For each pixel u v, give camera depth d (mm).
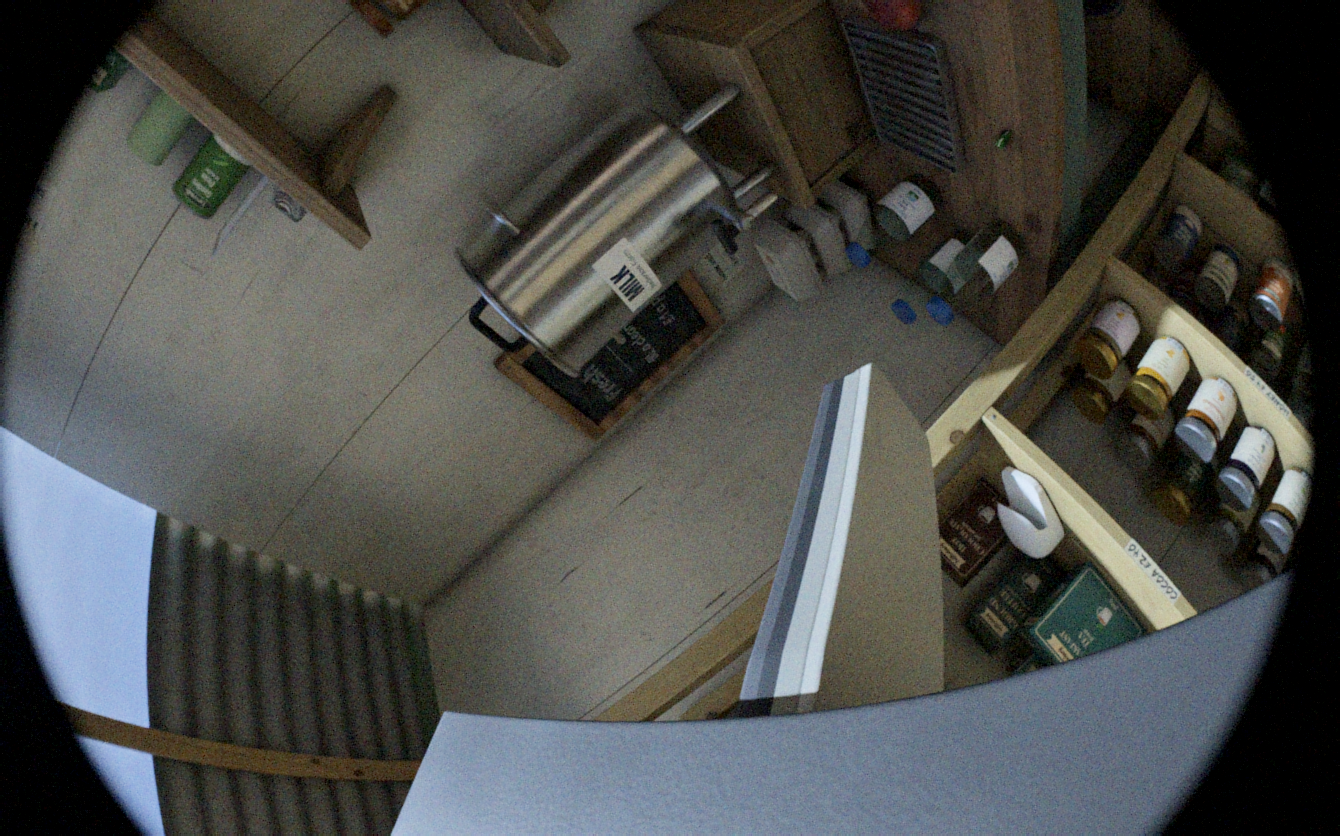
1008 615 729
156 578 747
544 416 1154
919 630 67
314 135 600
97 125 384
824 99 718
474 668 1202
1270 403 425
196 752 603
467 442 1087
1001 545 760
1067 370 854
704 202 681
